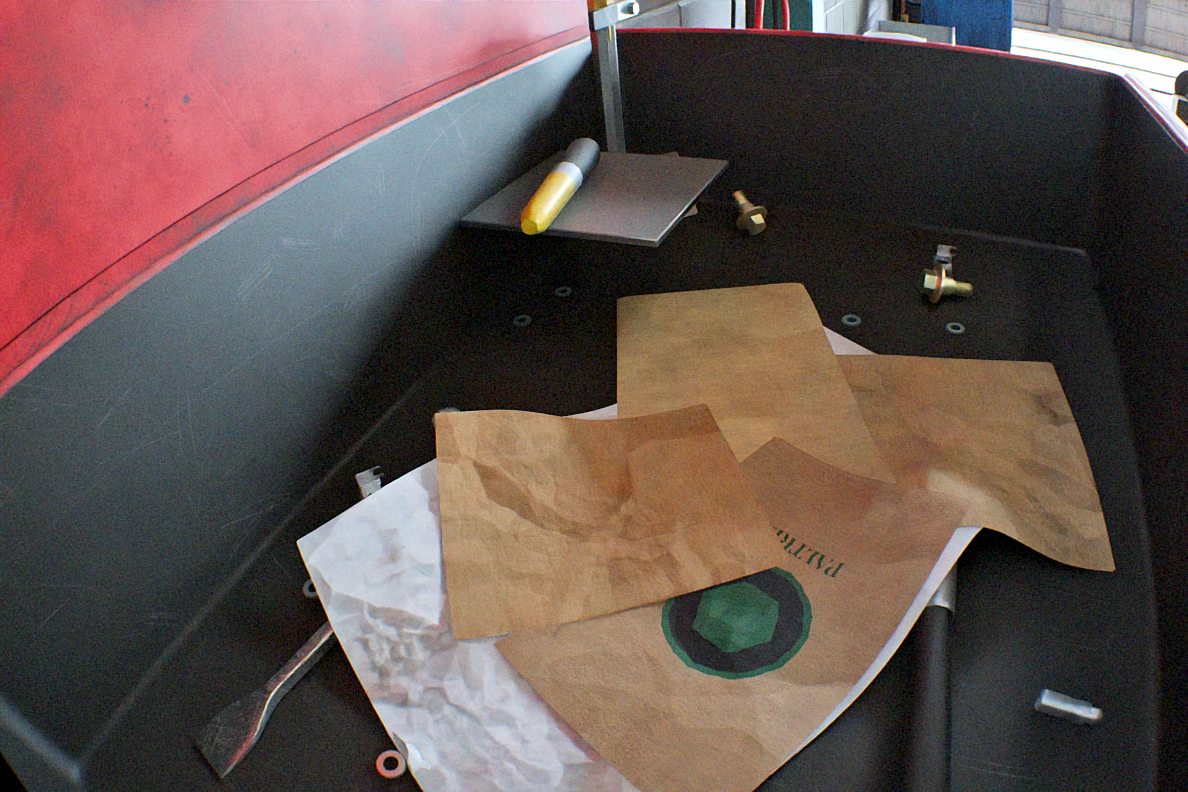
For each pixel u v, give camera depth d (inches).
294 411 15.94
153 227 11.51
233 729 10.45
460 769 10.48
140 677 11.01
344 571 13.56
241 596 13.69
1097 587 12.56
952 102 24.33
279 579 14.23
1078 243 24.98
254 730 10.49
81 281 9.95
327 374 16.95
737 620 13.18
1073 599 12.45
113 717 9.98
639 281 25.07
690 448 17.38
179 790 9.03
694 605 13.57
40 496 8.97
